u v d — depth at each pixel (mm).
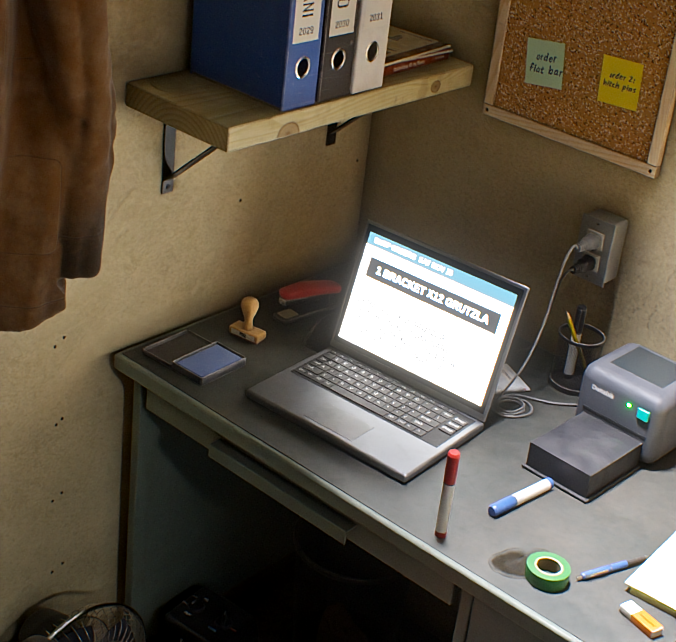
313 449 2070
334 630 2787
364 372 2261
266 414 2144
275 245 2525
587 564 1891
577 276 2382
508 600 1804
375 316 2277
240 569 2737
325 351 2313
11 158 1861
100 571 2487
